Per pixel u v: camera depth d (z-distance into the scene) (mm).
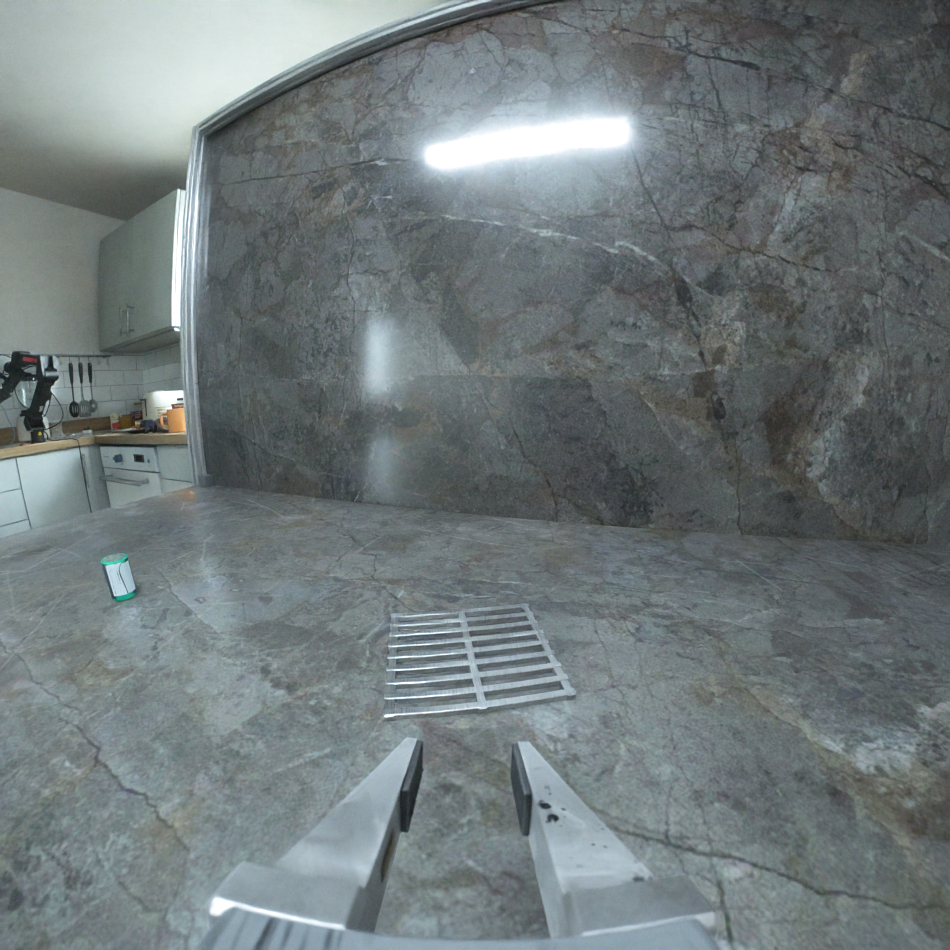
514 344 569
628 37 399
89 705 180
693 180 434
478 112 500
